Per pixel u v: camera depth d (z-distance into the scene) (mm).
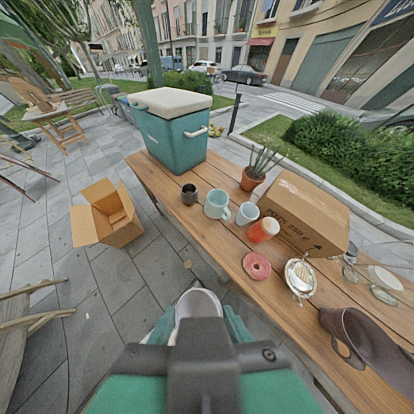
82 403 564
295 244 379
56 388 589
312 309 282
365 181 1508
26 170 1820
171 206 475
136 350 58
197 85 2777
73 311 764
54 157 2046
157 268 1022
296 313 280
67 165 1871
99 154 2043
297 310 284
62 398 573
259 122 2785
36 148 2314
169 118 345
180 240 1174
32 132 2740
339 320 215
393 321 265
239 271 346
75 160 1952
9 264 945
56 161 1959
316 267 347
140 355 55
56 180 1557
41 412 560
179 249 1124
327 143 1693
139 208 1377
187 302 156
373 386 212
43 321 595
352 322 232
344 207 336
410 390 174
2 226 1170
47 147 2316
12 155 2143
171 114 338
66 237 1136
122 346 700
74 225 812
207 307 164
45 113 1555
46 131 1744
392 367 187
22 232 1136
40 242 1083
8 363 499
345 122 1355
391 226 1170
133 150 2095
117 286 923
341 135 1480
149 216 1321
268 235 323
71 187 1558
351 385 209
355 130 1456
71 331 718
